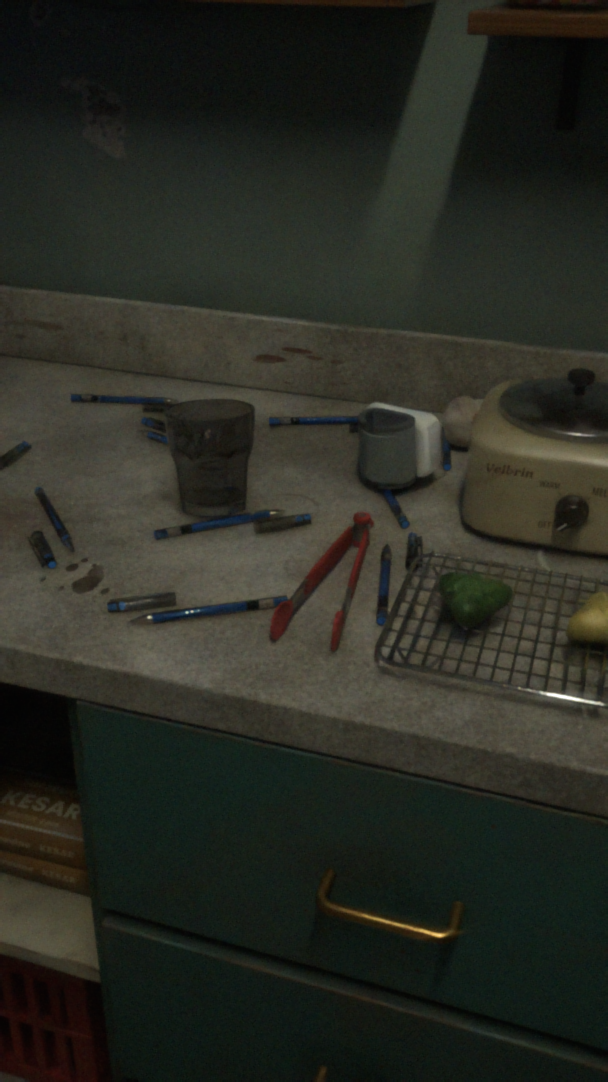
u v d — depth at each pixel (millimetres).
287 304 1234
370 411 1010
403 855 766
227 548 921
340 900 810
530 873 736
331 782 754
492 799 715
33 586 861
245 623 818
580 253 1105
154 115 1176
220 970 897
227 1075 967
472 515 932
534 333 1160
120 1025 983
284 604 796
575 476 874
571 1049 821
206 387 1262
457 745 701
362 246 1174
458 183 1110
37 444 1109
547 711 728
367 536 901
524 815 713
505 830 725
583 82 1030
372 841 769
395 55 1070
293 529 953
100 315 1277
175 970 917
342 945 834
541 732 708
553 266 1120
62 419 1169
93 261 1286
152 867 861
